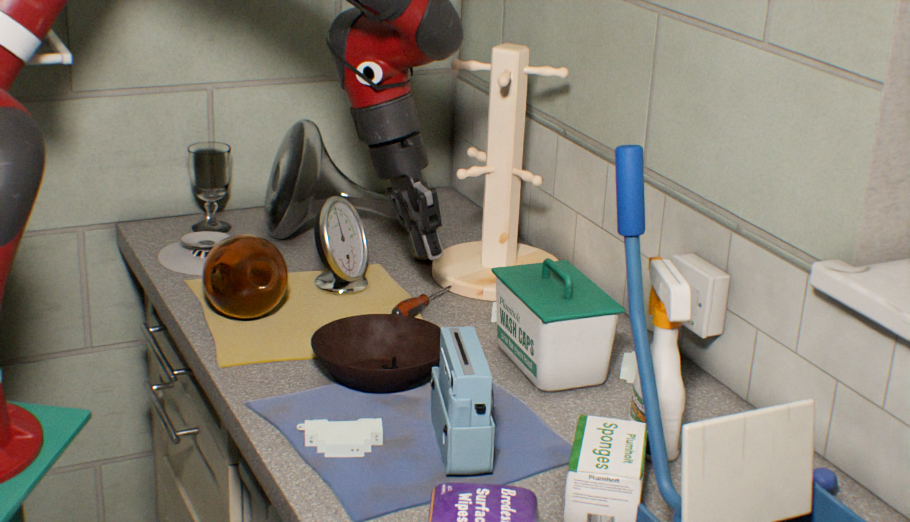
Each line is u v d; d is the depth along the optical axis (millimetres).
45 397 2218
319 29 2182
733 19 1590
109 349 2238
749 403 1648
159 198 2172
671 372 1471
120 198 2144
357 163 2306
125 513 2368
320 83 2219
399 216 1833
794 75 1500
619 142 1864
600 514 1356
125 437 2311
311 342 1642
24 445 1394
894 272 1440
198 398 1932
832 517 1205
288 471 1451
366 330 1730
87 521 2340
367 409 1591
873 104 1390
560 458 1500
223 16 2104
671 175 1755
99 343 2223
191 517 2097
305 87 2211
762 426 1163
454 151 2368
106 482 2328
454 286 1935
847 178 1441
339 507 1388
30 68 2006
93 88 2058
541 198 2086
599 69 1888
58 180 2089
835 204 1464
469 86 2275
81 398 2247
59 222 2115
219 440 1840
